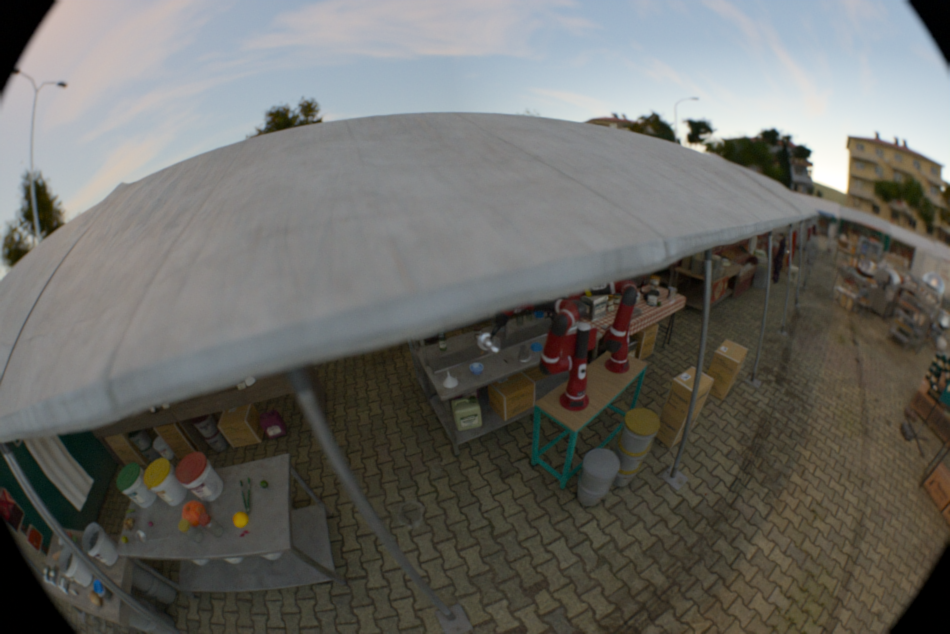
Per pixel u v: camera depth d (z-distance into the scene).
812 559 0.664
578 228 1.062
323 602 1.111
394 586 1.313
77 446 0.884
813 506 1.035
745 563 0.977
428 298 0.721
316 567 1.088
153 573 0.539
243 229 0.835
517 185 1.384
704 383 1.940
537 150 1.854
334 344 0.637
